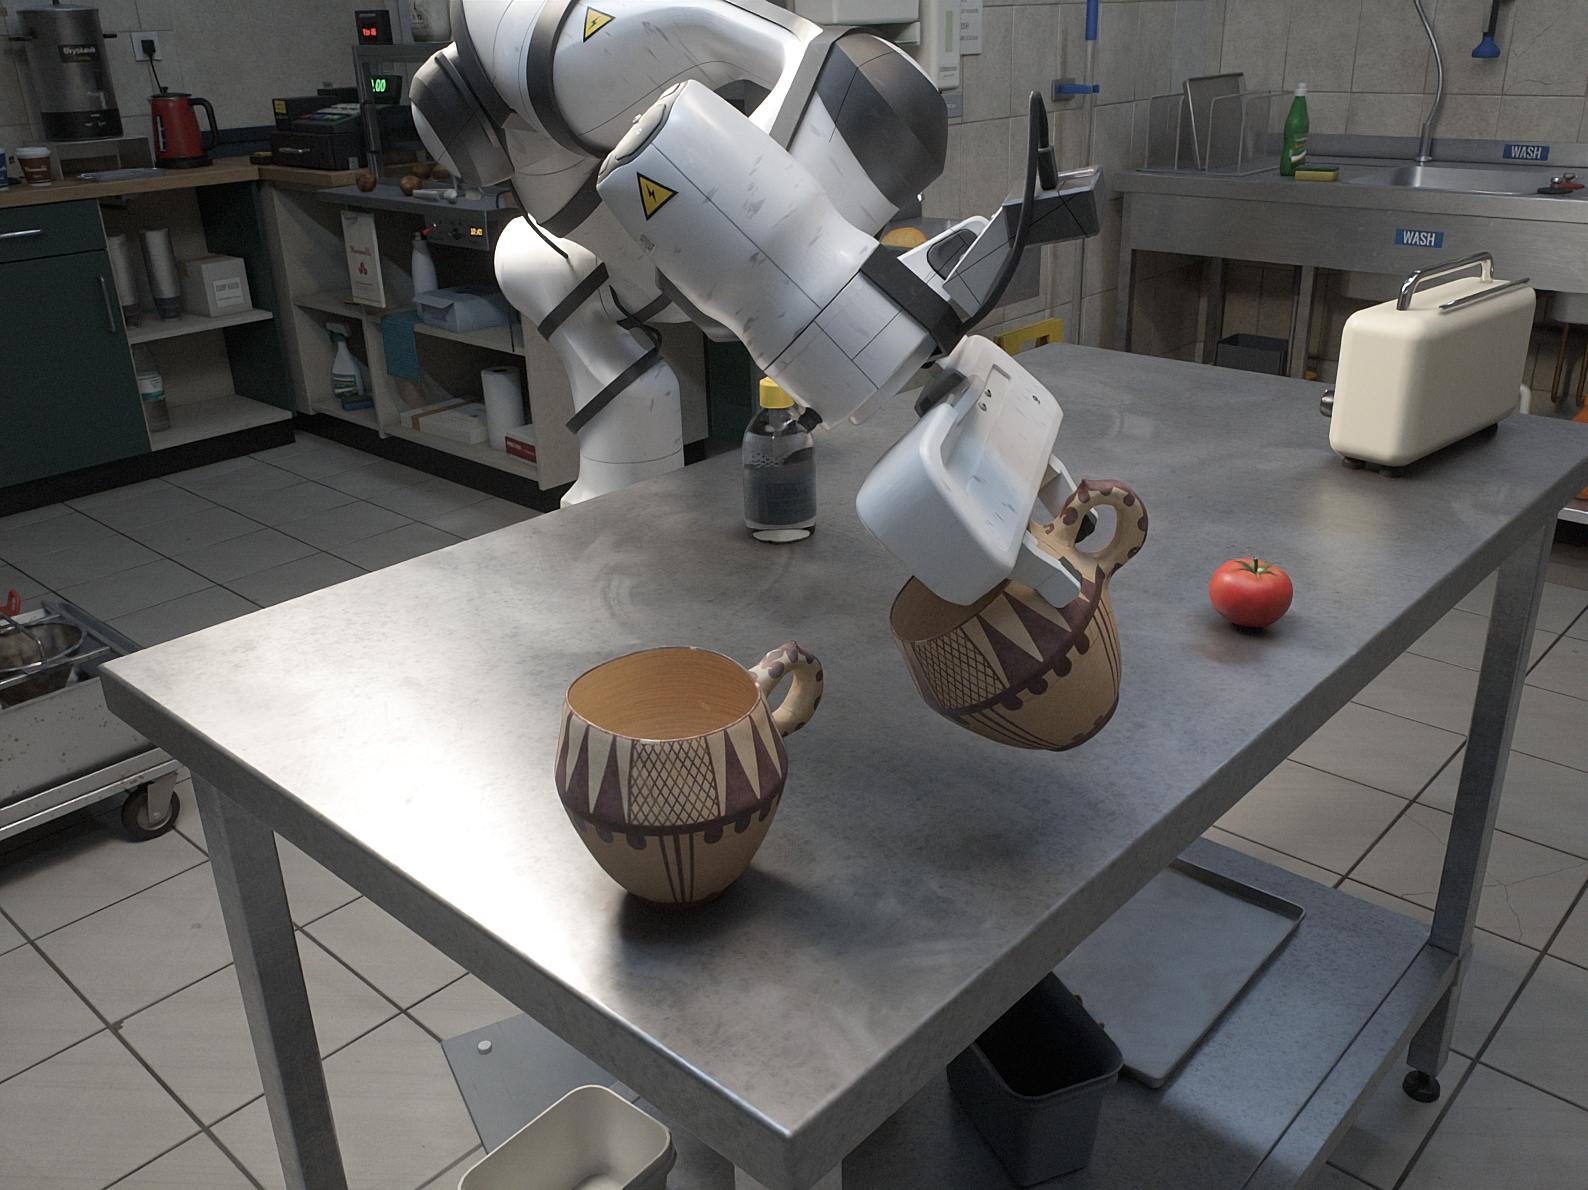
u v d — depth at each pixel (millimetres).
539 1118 1330
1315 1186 1647
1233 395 1595
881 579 1113
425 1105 1811
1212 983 1629
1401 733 2647
